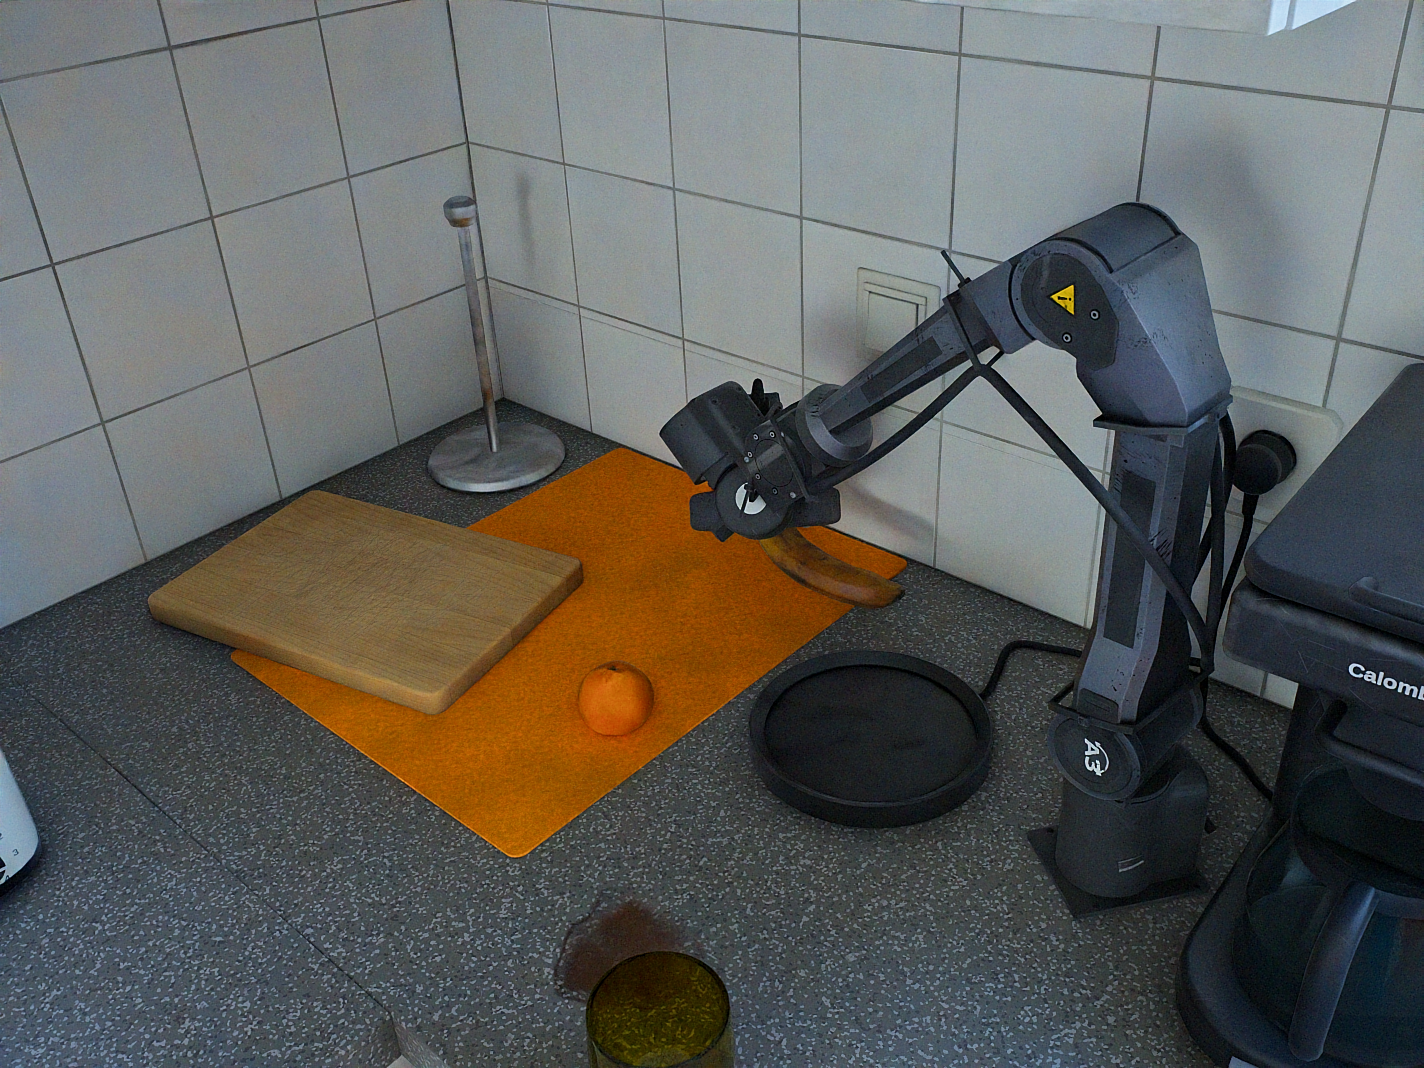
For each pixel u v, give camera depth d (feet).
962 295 2.443
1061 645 3.578
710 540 4.111
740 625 3.714
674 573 3.960
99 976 2.755
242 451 4.297
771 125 3.642
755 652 3.602
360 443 4.643
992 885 2.855
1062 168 3.107
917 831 3.005
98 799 3.225
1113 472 2.367
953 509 3.777
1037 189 3.174
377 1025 2.619
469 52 4.372
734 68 3.646
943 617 3.715
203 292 4.020
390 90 4.285
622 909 2.843
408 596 3.786
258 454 4.346
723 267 3.994
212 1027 2.631
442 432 4.861
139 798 3.222
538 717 3.406
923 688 3.364
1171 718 2.617
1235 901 2.634
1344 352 2.842
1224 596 3.177
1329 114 2.664
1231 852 2.905
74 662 3.723
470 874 2.954
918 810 2.996
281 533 4.126
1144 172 2.976
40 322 3.683
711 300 4.088
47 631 3.862
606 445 4.711
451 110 4.487
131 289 3.848
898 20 3.238
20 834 2.950
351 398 4.554
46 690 3.616
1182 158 2.904
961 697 3.322
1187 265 2.268
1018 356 3.410
